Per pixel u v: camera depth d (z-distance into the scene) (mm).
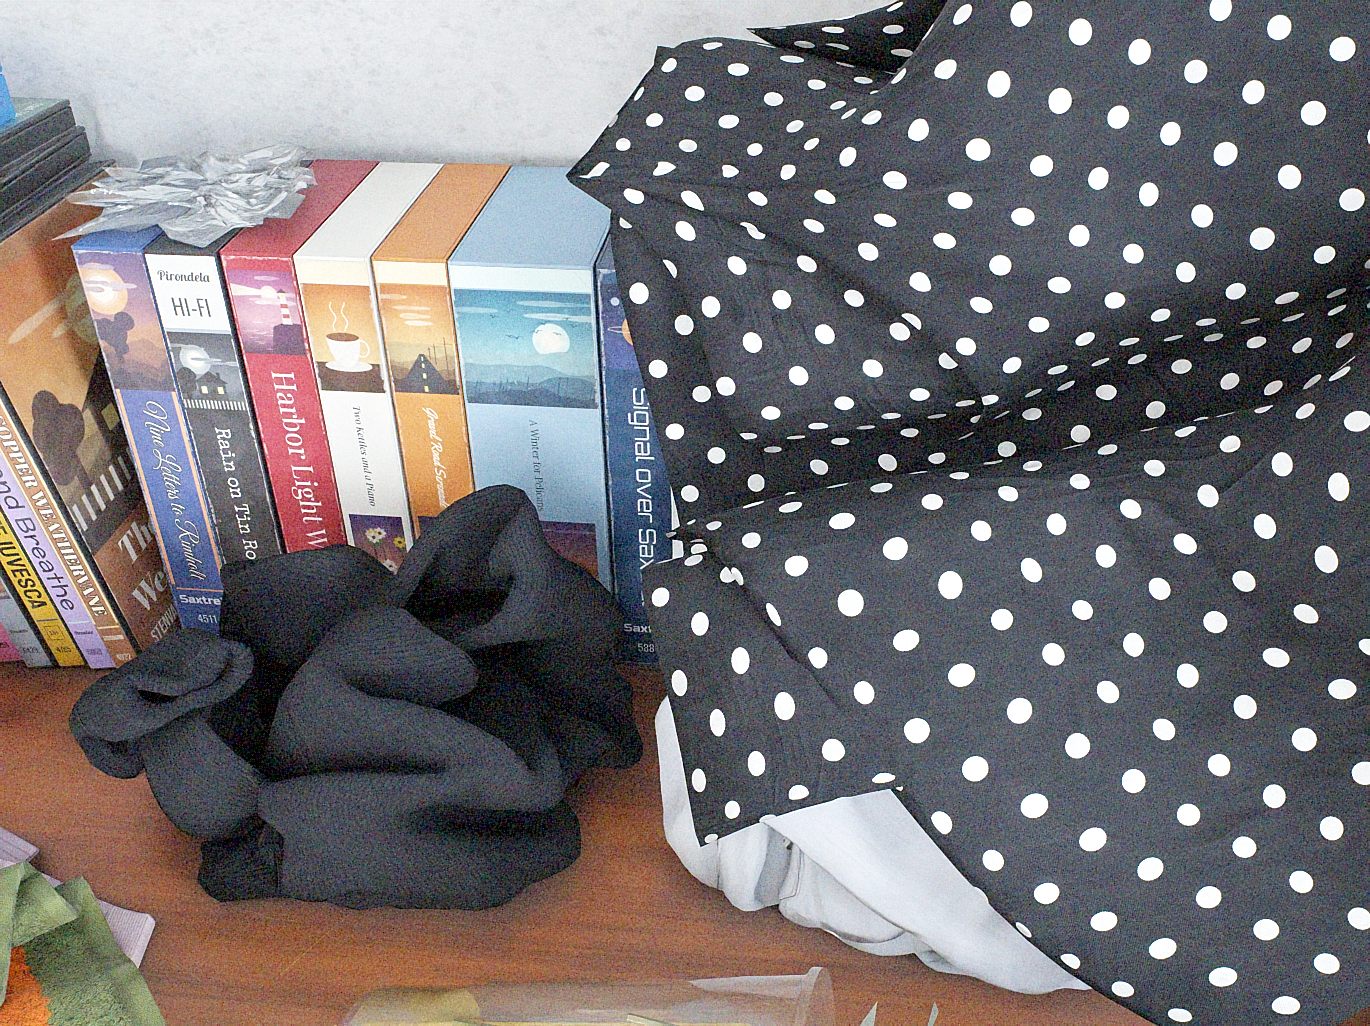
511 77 583
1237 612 382
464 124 597
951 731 386
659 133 443
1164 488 386
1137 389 454
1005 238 395
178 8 583
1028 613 395
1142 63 379
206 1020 444
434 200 545
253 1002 449
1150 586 392
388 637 448
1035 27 376
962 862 385
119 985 419
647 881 491
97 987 420
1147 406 452
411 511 560
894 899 423
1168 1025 394
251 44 588
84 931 464
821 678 394
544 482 542
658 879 491
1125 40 376
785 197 411
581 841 507
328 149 611
